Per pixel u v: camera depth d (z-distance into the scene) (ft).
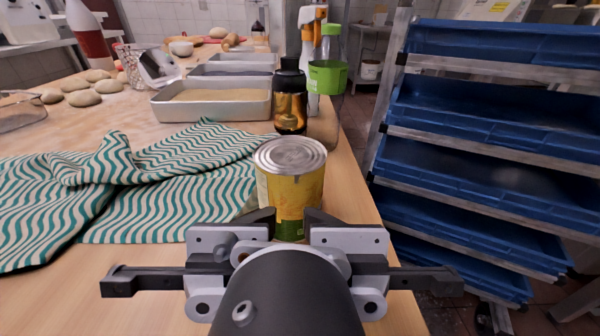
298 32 3.239
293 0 2.956
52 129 1.540
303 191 0.710
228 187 1.030
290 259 0.279
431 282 0.380
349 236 0.397
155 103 1.560
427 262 2.831
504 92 2.600
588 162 1.655
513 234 2.602
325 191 1.094
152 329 0.620
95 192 0.938
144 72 2.032
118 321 0.633
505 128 1.760
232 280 0.291
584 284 3.730
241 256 0.343
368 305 0.324
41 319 0.633
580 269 3.471
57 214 0.885
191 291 0.327
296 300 0.214
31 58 6.790
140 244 0.834
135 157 1.280
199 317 0.315
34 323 0.625
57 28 7.556
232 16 10.732
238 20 10.835
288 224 0.789
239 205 0.998
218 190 1.019
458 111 2.442
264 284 0.239
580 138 1.604
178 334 0.612
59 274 0.737
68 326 0.621
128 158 1.045
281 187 0.690
